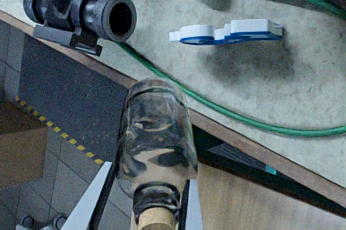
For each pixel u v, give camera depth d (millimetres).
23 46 2020
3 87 2235
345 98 194
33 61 1973
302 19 203
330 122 201
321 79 201
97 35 274
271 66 219
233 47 233
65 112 1839
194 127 605
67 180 1909
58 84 1848
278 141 222
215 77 245
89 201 131
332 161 203
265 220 398
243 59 230
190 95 255
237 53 232
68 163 1884
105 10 239
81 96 1737
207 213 448
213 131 251
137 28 285
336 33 193
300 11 204
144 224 124
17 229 2129
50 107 1920
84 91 1717
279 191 385
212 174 436
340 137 198
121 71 303
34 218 2189
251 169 446
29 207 2212
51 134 1953
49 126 1956
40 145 1967
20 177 1938
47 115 1950
